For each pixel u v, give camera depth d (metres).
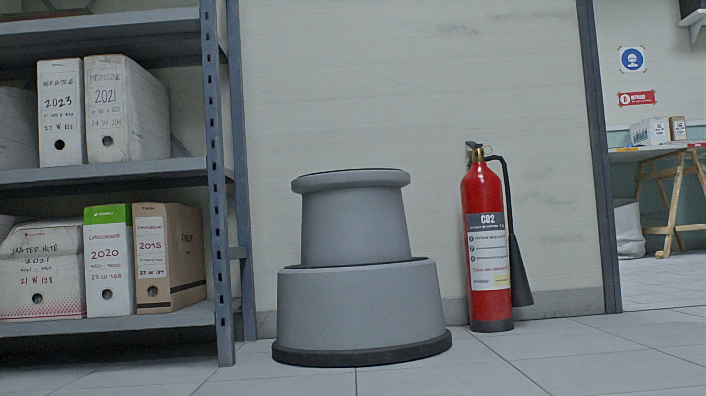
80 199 1.786
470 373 1.149
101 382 1.282
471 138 1.802
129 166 1.401
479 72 1.815
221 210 1.394
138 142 1.487
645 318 1.633
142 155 1.510
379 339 1.292
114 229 1.403
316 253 1.403
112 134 1.419
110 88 1.424
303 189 1.431
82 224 1.437
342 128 1.802
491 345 1.416
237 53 1.763
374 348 1.286
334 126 1.803
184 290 1.522
